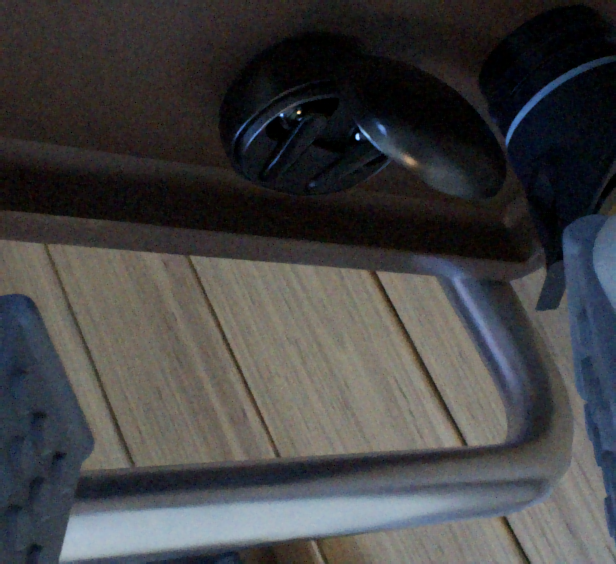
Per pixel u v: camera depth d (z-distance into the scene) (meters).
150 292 0.781
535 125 0.406
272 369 0.706
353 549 0.660
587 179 0.390
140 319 0.786
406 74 0.351
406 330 0.650
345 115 0.378
